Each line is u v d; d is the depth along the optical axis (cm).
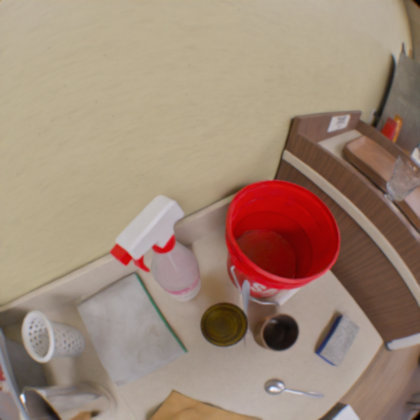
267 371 26.5
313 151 36.3
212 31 16.1
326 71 30.8
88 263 34.8
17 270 22.3
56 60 9.6
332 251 25.1
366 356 22.4
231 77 23.3
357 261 34.5
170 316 35.7
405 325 18.7
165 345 29.9
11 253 19.6
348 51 27.3
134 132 22.4
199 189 39.0
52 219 22.7
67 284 30.7
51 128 14.8
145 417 18.3
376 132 51.9
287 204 37.1
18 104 9.8
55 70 10.4
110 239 34.1
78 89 13.9
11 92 8.1
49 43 7.4
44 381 16.2
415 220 24.8
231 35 17.5
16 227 18.4
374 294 30.1
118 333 31.1
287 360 27.6
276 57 23.2
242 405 21.3
